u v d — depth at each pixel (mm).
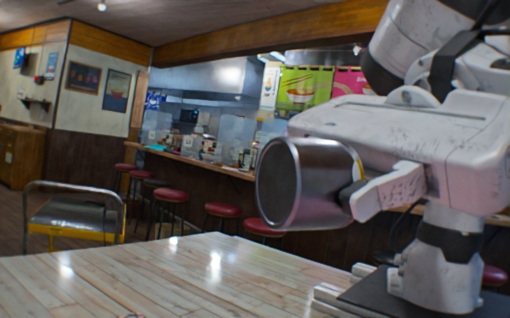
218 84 6412
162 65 6065
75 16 4886
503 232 2575
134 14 4512
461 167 186
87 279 615
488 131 200
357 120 286
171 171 4621
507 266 2573
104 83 5594
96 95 5510
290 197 220
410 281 623
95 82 5454
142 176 4263
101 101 5598
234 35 4416
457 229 585
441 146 205
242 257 906
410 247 674
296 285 763
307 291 736
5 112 6105
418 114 263
